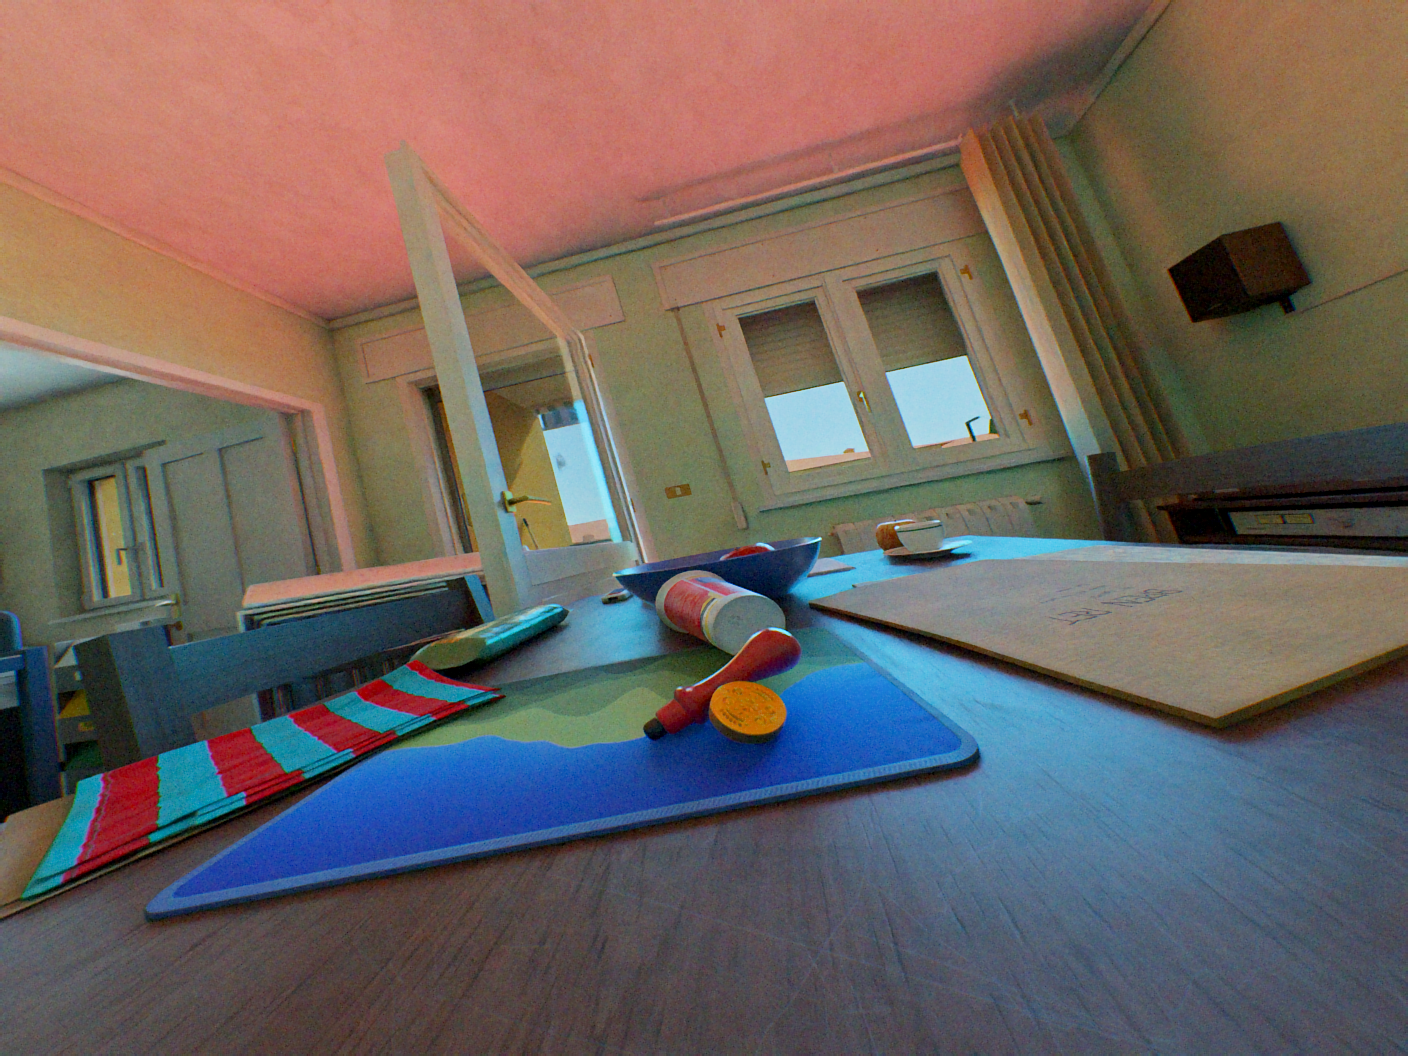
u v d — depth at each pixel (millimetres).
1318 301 1197
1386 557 231
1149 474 457
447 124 1339
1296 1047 54
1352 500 918
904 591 345
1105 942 70
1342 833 82
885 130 1631
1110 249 1704
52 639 2293
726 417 1870
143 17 992
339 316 2152
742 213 1903
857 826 105
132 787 207
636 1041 67
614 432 1937
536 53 1194
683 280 1940
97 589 2393
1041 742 126
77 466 2437
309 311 2078
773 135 1571
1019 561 390
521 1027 72
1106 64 1514
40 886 137
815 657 234
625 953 83
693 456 1877
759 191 1820
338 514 1912
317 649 444
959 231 1785
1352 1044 54
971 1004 65
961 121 1650
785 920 84
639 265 1984
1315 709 119
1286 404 1345
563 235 1876
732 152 1611
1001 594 282
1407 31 940
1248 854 81
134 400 2341
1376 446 285
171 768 222
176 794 186
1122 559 338
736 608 247
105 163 1281
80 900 131
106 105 1143
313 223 1603
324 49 1106
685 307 1936
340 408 2104
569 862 110
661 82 1325
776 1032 65
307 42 1086
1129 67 1471
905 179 1841
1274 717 119
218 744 244
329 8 1031
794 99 1450
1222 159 1309
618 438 1932
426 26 1095
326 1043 75
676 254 1962
